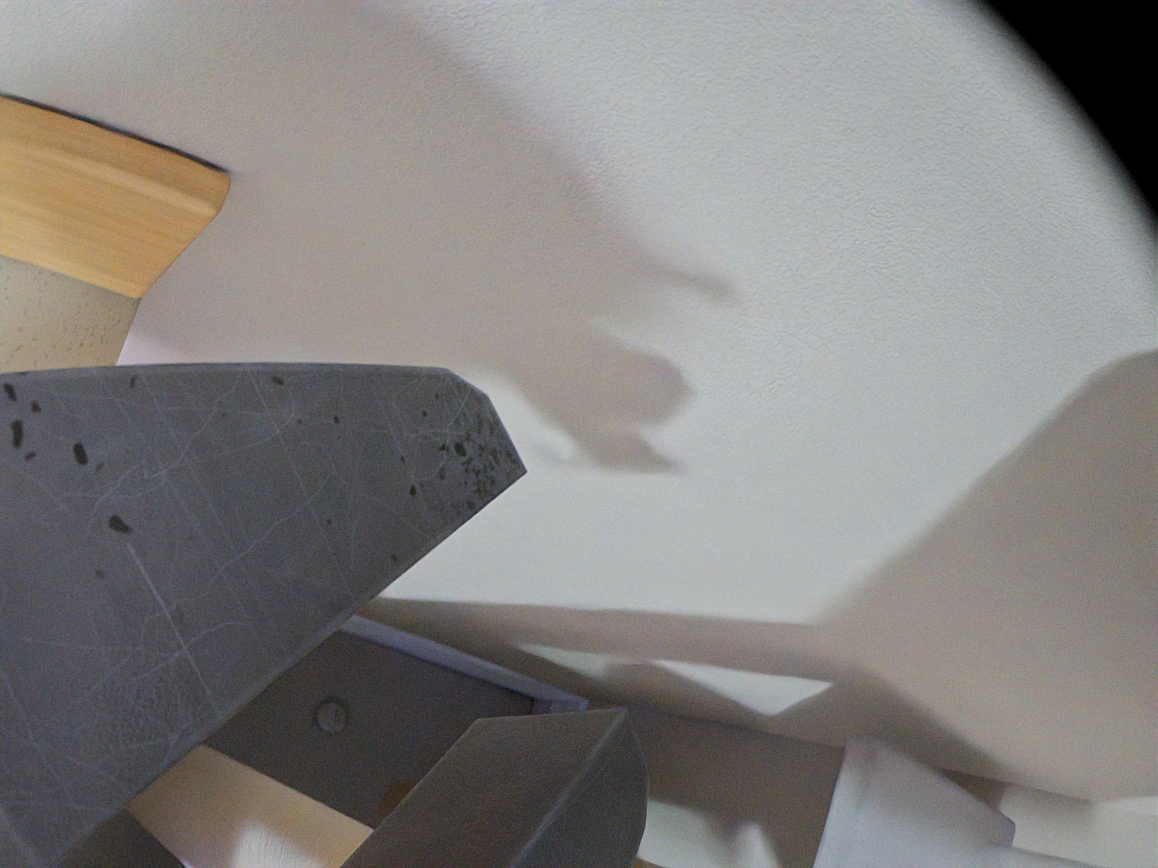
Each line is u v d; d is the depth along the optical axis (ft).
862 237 0.404
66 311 0.769
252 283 0.794
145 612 0.229
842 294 0.475
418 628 3.211
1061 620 0.801
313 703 3.570
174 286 0.843
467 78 0.411
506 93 0.414
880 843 1.490
